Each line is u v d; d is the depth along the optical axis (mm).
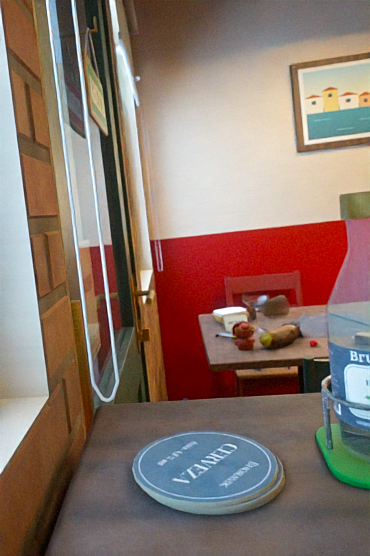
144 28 2671
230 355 1632
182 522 274
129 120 2572
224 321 1954
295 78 2554
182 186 2705
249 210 2663
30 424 334
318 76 2537
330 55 2545
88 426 518
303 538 250
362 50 2521
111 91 1429
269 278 2612
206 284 2726
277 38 2576
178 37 2648
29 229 389
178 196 2712
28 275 380
